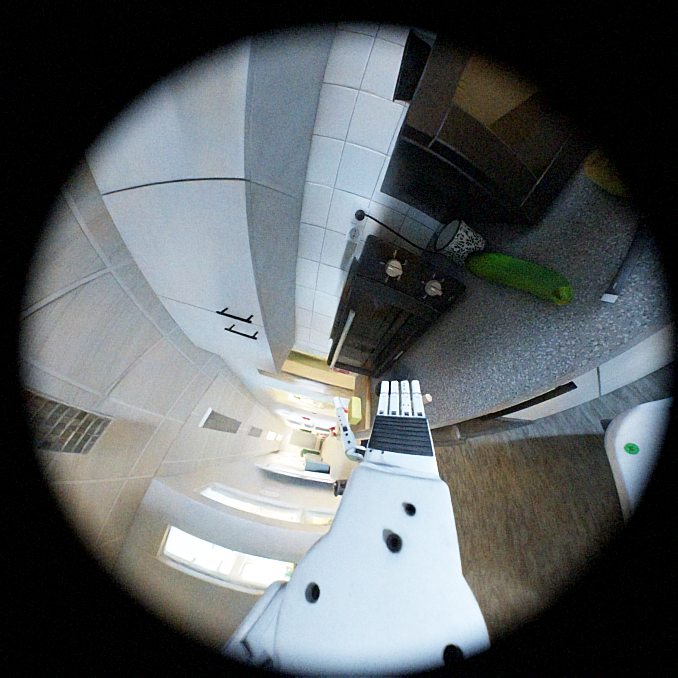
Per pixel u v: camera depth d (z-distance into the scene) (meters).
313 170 0.292
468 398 0.182
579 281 0.058
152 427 0.656
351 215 0.399
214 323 0.507
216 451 1.600
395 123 0.169
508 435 0.481
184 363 0.971
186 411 1.042
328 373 1.936
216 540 0.522
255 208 0.218
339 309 0.376
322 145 0.233
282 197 0.275
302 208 0.390
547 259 0.089
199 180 0.147
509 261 0.121
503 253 0.153
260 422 3.467
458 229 0.184
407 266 0.216
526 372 0.110
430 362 0.302
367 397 0.592
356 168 0.281
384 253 0.206
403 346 0.373
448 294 0.237
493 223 0.167
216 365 1.448
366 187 0.322
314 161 0.270
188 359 1.010
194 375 1.118
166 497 0.551
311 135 0.210
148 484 0.523
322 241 0.484
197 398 1.194
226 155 0.116
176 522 0.470
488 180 0.083
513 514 0.282
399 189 0.233
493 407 0.143
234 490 1.154
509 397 0.123
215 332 0.560
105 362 0.334
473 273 0.189
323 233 0.459
